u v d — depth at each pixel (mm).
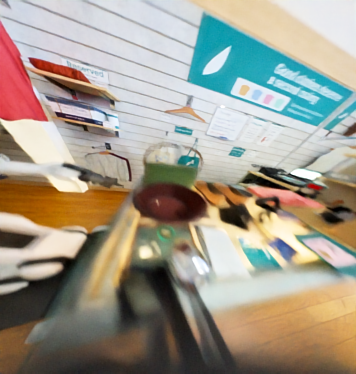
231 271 190
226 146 1206
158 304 53
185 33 627
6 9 525
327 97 940
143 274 81
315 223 415
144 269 88
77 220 982
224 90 834
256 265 209
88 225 955
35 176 1252
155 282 80
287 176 1239
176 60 706
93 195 1373
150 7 558
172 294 58
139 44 639
